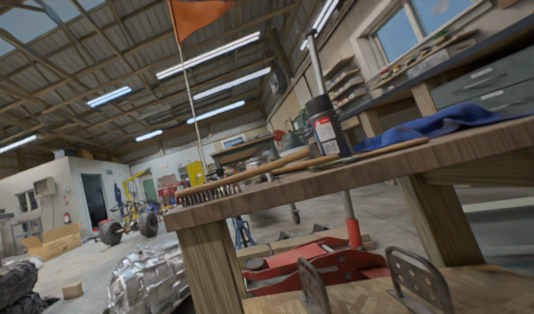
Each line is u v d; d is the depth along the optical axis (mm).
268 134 1395
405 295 374
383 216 1071
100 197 8192
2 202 5321
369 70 2179
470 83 996
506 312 296
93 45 4376
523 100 847
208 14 644
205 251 309
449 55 1294
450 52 1292
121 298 601
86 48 4404
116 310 588
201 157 7367
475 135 237
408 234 819
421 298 361
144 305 589
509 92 879
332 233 889
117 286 626
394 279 390
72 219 4810
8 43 4013
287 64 4228
